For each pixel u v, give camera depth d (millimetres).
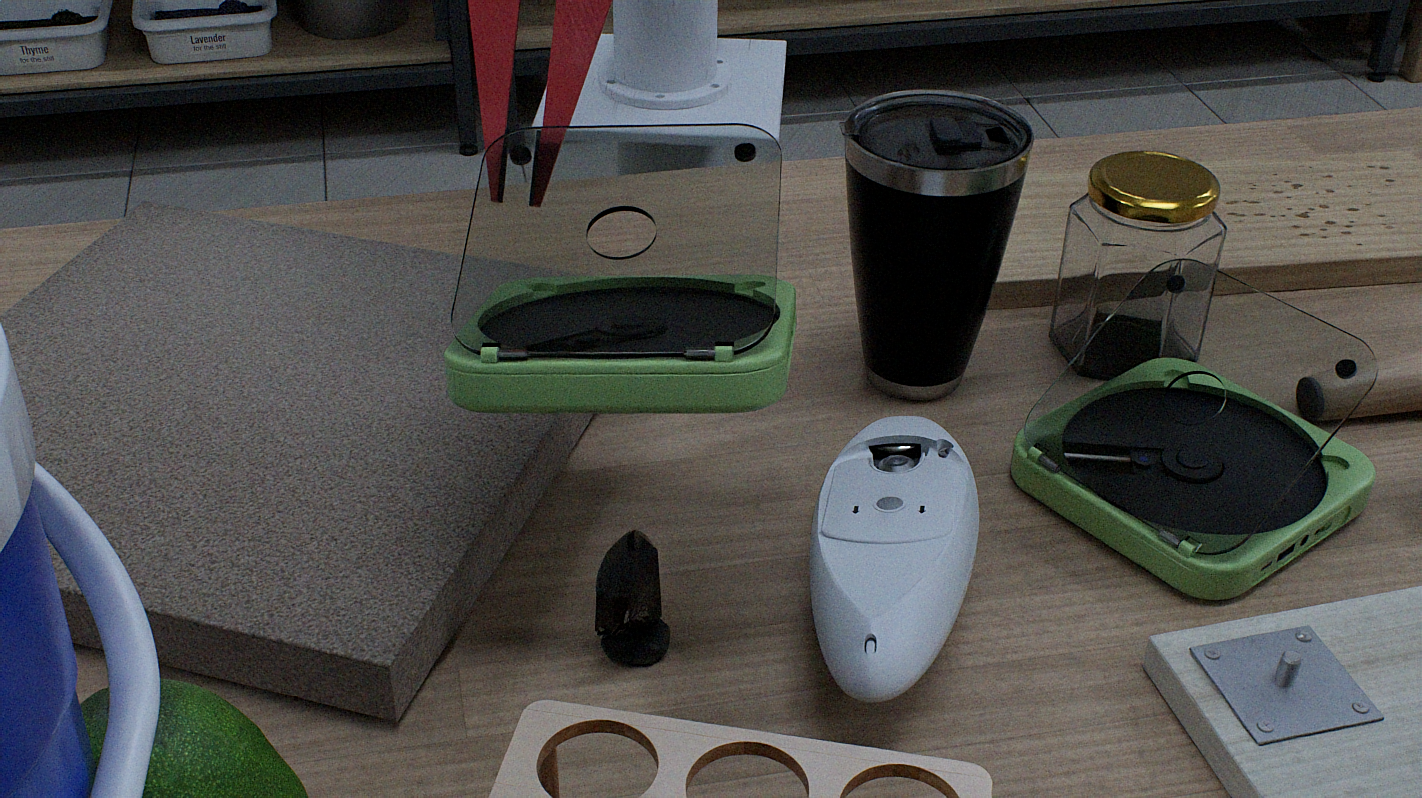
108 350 822
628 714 555
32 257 967
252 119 3078
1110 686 688
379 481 738
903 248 786
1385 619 697
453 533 708
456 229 999
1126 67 3312
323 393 793
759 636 711
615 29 1487
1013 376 876
